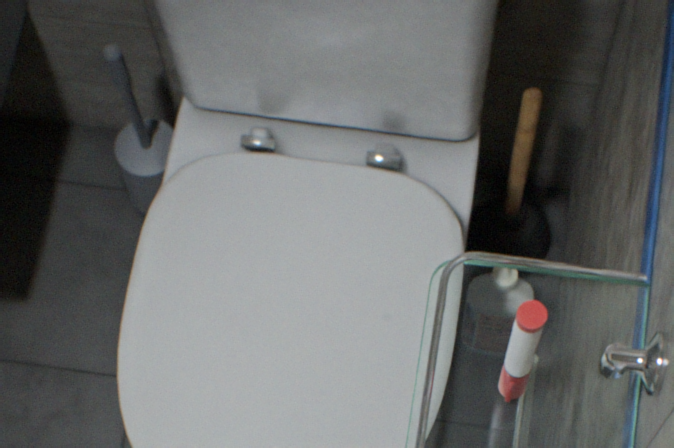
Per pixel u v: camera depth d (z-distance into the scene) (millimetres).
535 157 1953
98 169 2046
